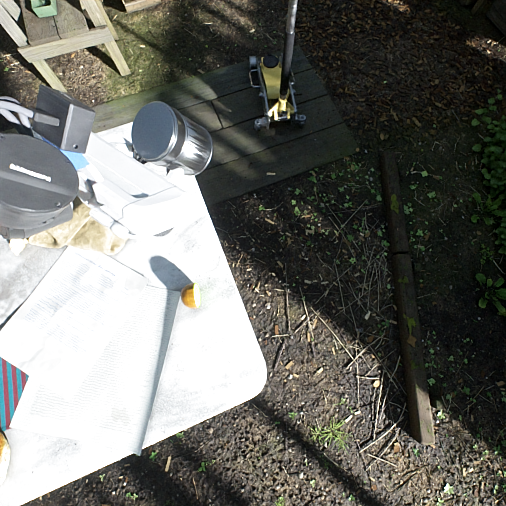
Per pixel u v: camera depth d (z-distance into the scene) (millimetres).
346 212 1445
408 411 1180
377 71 1726
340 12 1880
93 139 323
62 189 197
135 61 1716
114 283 583
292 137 1575
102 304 567
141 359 542
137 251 607
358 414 1177
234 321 568
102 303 567
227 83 1680
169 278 591
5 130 1560
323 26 1840
